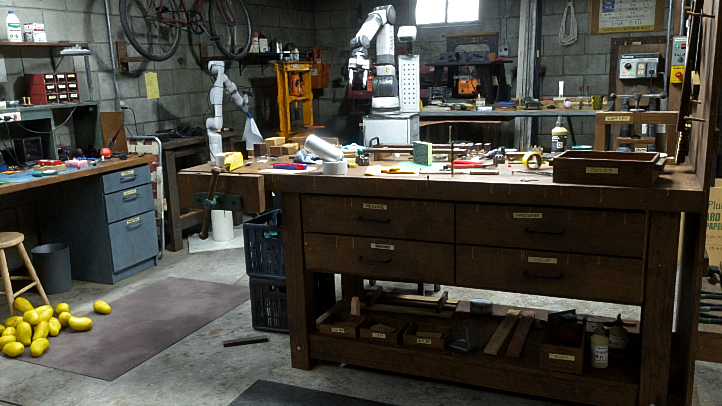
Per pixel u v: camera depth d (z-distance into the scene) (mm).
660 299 2143
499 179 2278
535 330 2722
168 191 4602
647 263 2136
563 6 6450
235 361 2907
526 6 6529
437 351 2559
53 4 4229
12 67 3979
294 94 6126
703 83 2167
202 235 2605
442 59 5424
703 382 2572
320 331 2772
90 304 3696
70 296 3842
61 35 4300
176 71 5380
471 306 2927
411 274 2486
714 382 2569
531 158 2693
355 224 2537
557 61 6583
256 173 2607
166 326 3328
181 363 2908
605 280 2196
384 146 2950
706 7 2228
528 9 6523
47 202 4094
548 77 6652
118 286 3989
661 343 2172
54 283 3872
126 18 4357
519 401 2479
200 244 4833
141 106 5024
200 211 5004
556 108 4878
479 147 2901
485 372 2472
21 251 3551
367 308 3019
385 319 2793
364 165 2686
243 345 3072
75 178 3950
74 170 3674
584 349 2465
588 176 2126
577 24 6433
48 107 3926
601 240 2173
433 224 2405
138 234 4168
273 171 2628
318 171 2596
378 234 2506
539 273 2283
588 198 2108
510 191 2206
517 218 2272
